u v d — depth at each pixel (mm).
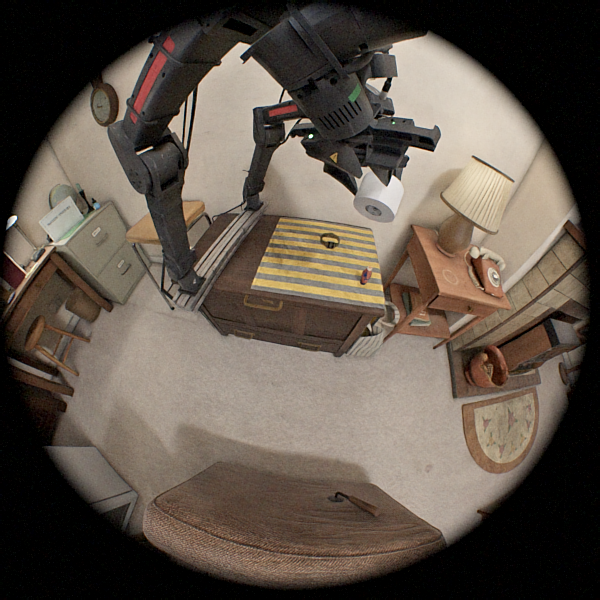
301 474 617
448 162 472
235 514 238
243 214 742
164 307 1137
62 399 588
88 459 365
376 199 202
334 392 864
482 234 654
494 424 603
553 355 447
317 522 252
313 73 66
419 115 375
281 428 756
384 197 199
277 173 703
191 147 608
